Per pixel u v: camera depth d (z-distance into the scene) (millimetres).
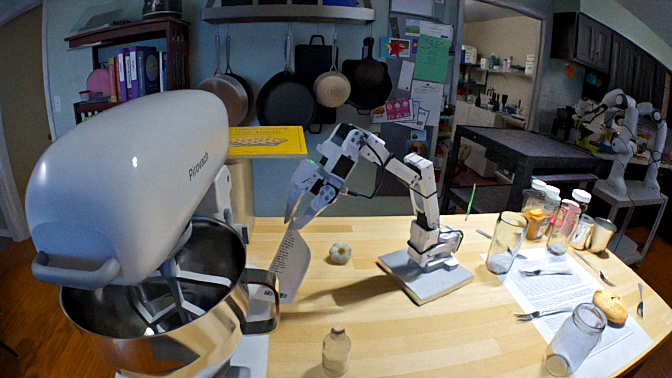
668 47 1806
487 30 4463
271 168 1920
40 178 152
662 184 2318
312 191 425
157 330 330
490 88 4539
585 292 531
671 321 368
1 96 1468
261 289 452
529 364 388
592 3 1681
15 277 1478
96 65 1466
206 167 317
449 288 561
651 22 1555
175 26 1315
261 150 545
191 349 233
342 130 417
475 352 427
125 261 172
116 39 1432
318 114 1761
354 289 579
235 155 521
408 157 503
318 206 416
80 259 165
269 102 1590
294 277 477
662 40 1776
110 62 1280
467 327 481
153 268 195
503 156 1295
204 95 356
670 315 386
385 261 639
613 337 395
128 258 173
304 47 1615
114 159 169
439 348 442
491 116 3581
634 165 2118
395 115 1826
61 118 1595
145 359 210
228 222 451
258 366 369
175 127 241
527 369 380
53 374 953
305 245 487
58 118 1590
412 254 593
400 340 461
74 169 157
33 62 1443
